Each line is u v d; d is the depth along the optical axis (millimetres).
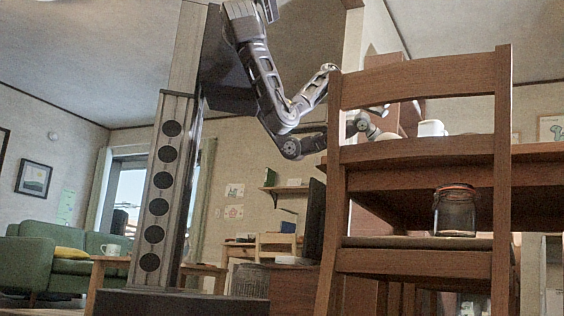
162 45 3641
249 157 4810
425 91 864
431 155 856
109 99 4819
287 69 3884
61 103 5031
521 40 3211
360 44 2494
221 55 1322
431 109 4101
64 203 5212
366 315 2221
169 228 1276
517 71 3635
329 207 955
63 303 4234
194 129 1375
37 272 3354
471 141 838
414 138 875
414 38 3285
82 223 5429
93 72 4212
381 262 895
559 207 1486
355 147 938
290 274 2445
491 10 2910
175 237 1296
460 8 2913
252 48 1234
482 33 3163
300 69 3867
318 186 2672
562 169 1018
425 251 863
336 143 953
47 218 5030
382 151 902
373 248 953
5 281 3444
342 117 966
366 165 1176
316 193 2648
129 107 5002
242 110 1522
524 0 2792
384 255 896
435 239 888
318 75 1436
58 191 5145
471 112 3948
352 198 1313
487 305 3423
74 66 4119
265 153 4738
